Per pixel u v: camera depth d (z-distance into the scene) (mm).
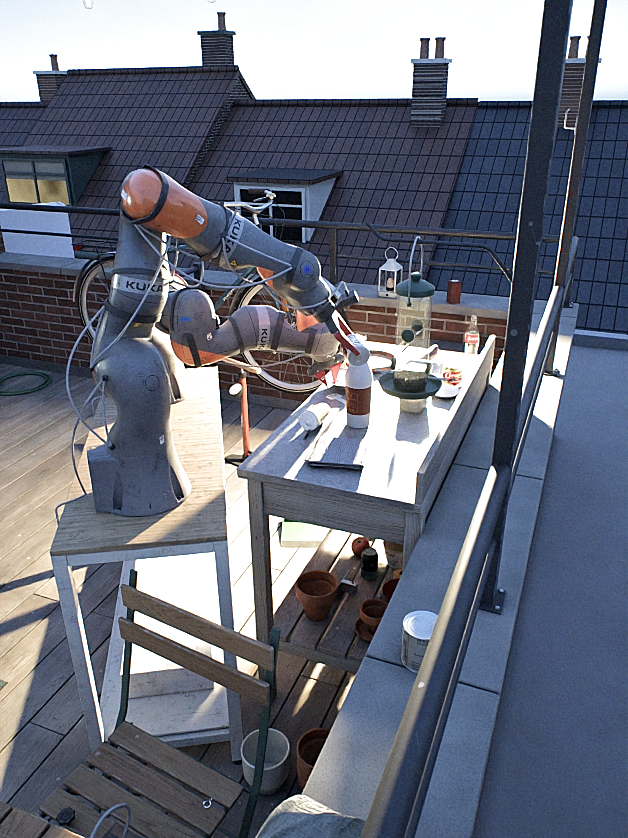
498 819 1906
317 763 1180
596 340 5354
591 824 1890
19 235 7160
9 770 2057
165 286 1670
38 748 2126
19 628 2604
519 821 1900
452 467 2100
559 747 2113
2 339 5081
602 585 2799
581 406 4379
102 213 4498
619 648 2484
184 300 1973
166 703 2089
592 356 5195
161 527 1749
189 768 1531
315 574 2224
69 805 1454
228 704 1955
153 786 1492
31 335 4955
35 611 2688
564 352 3007
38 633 2579
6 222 7051
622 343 5290
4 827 1125
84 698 1870
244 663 2433
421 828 1073
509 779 2016
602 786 1993
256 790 1488
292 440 2053
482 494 1290
